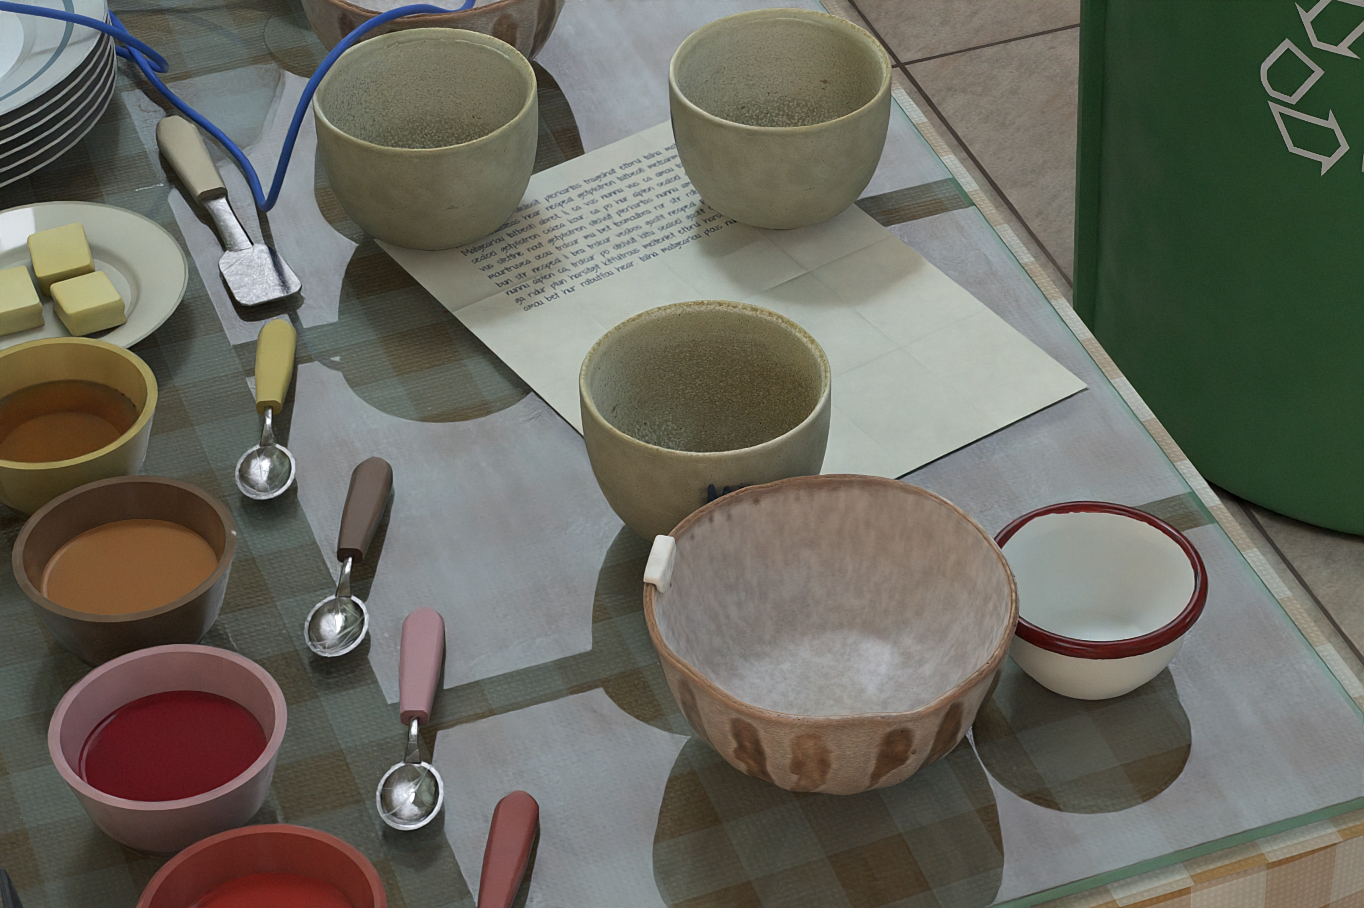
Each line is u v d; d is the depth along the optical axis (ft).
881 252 4.556
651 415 4.151
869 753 3.602
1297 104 7.226
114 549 3.993
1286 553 7.924
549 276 4.529
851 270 4.526
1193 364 7.892
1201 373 7.884
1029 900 3.647
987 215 4.660
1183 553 3.880
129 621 3.821
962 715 3.636
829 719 3.556
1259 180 7.416
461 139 4.658
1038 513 3.929
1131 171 7.826
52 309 4.465
